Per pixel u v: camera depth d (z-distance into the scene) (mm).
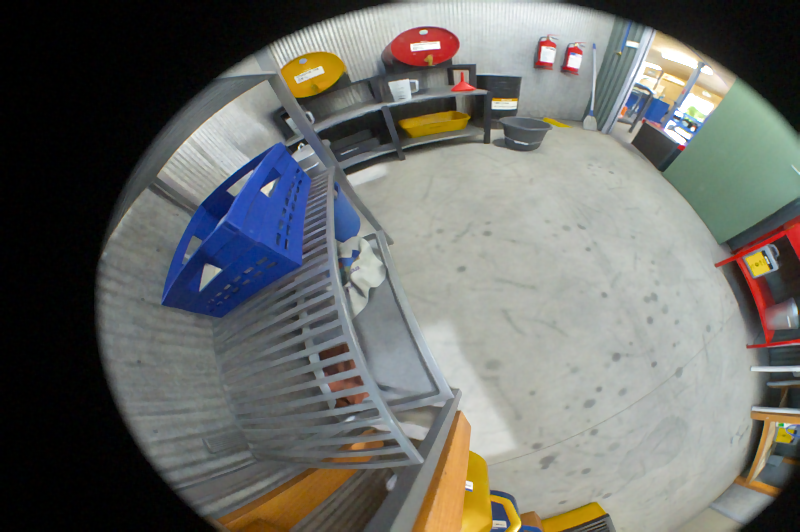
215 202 181
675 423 577
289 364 470
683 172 848
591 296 759
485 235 834
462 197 901
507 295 760
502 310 745
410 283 775
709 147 454
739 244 771
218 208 202
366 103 634
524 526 303
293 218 249
